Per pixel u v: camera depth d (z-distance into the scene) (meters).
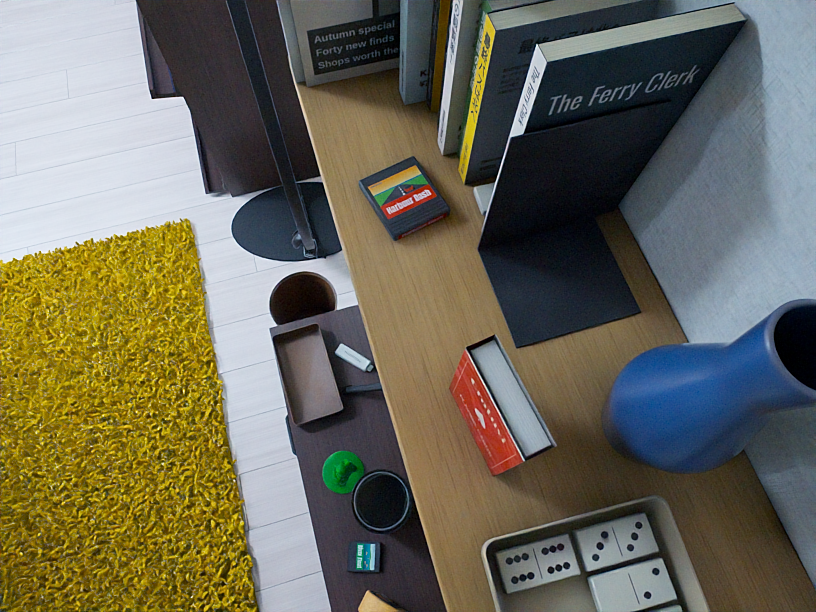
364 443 1.084
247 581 1.336
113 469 1.455
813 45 0.244
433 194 0.425
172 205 1.776
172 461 1.449
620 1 0.313
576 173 0.352
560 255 0.414
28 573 1.343
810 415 0.302
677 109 0.323
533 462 0.357
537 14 0.308
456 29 0.339
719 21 0.266
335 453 1.073
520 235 0.415
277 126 0.925
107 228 1.740
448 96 0.391
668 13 0.326
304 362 1.143
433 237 0.420
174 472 1.436
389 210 0.419
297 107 1.514
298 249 1.712
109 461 1.447
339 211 0.428
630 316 0.397
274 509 1.427
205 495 1.419
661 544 0.334
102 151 1.854
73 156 1.845
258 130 1.550
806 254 0.277
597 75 0.273
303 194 1.790
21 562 1.364
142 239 1.715
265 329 1.617
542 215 0.394
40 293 1.630
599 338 0.391
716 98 0.308
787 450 0.326
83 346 1.562
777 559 0.336
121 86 1.965
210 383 1.527
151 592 1.344
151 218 1.756
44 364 1.541
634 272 0.411
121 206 1.772
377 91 0.475
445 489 0.350
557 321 0.393
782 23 0.256
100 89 1.958
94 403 1.512
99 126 1.895
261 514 1.422
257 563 1.378
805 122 0.258
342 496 1.046
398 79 0.480
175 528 1.385
